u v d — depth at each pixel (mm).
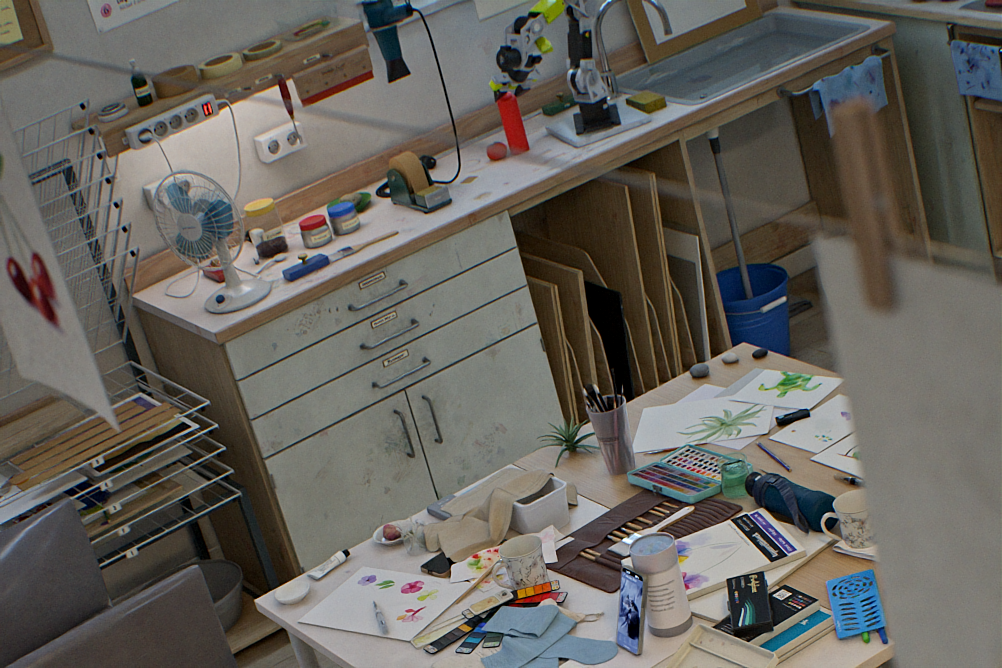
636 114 6139
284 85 5755
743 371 4892
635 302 6329
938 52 6440
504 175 6016
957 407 741
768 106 6958
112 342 5998
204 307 5711
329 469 5842
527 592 4239
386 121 6241
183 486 5829
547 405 6159
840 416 4580
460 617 4253
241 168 6043
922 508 786
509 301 5983
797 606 3899
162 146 5894
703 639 3885
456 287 5878
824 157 6985
